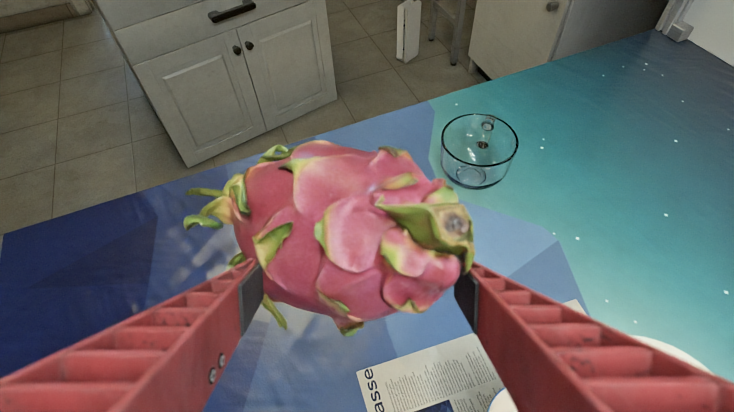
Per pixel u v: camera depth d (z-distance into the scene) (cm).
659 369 8.6
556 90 80.7
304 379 50.9
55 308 58.1
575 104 78.1
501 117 76.9
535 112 77.3
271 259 15.3
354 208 14.0
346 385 50.3
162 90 157.2
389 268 13.2
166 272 60.7
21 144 200.3
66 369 8.6
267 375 51.4
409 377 50.5
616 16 154.5
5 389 7.4
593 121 75.2
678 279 56.5
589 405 7.0
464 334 53.3
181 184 70.7
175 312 11.0
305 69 187.0
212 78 164.8
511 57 178.6
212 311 10.9
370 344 53.1
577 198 65.2
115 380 8.7
